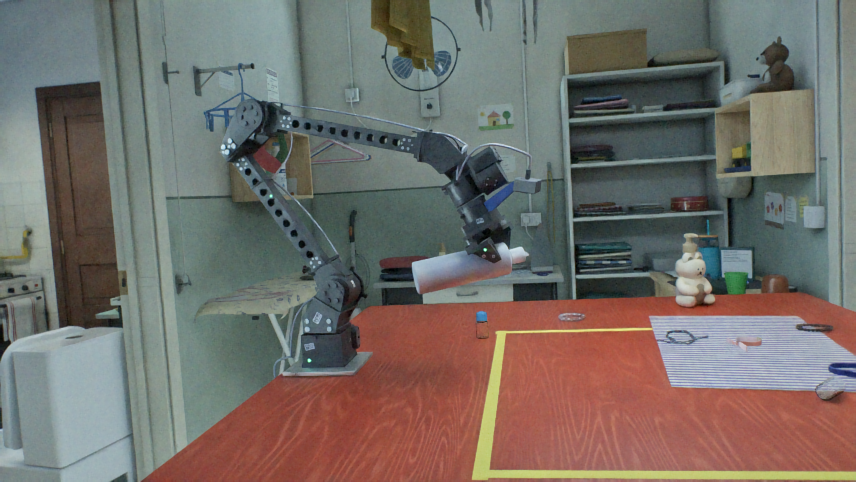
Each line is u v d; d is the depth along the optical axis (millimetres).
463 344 1384
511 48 3610
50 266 4227
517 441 833
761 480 687
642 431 842
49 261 4225
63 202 4172
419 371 1191
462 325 1583
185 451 865
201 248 2580
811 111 2213
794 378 1018
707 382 1023
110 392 2280
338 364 1223
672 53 3165
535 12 2367
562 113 3486
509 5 3593
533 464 760
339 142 3638
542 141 3623
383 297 3320
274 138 3333
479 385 1083
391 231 3815
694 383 1022
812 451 751
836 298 2081
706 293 1647
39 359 2065
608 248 3308
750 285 2562
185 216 2472
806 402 913
